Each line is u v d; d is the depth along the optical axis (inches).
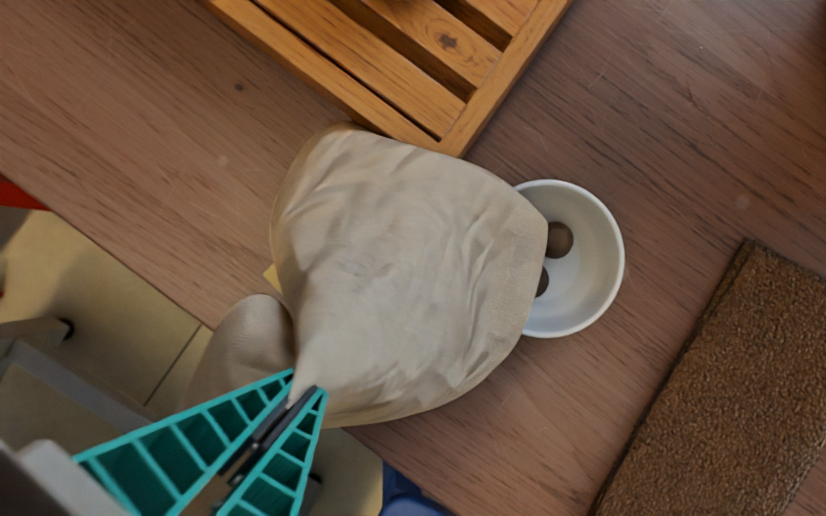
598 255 14.12
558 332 13.50
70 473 4.06
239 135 14.69
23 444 35.57
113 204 14.75
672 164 14.58
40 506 2.62
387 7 12.57
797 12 14.50
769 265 14.20
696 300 14.63
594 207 13.60
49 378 30.15
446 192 11.60
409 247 9.78
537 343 14.68
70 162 14.74
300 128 14.67
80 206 14.76
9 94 14.74
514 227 13.02
